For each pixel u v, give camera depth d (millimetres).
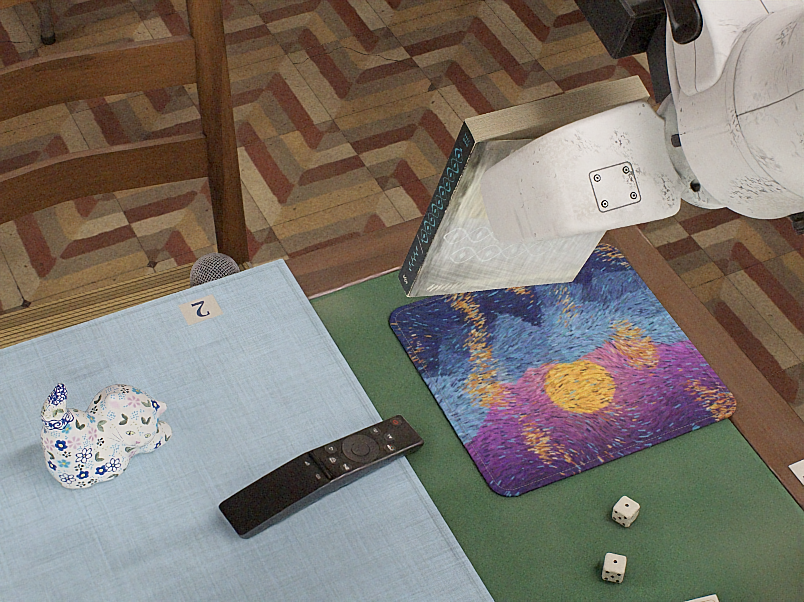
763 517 1201
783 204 688
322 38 2821
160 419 1251
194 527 1179
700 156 696
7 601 1130
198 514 1187
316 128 2647
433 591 1145
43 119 2646
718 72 677
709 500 1211
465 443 1240
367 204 2520
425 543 1174
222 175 1691
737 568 1168
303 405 1264
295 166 2579
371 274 1371
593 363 1302
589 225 718
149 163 1669
